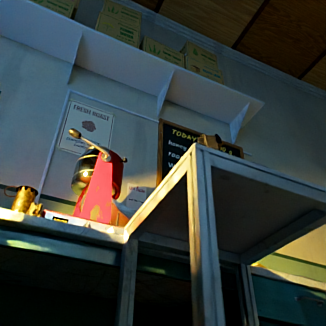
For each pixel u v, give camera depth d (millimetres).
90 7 2850
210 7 3153
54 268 1292
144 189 2008
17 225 1028
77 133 1402
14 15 2109
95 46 2250
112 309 1546
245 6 3142
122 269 1040
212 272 617
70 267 1282
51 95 2114
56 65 2285
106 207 1317
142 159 2142
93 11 2837
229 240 1165
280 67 3641
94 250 1103
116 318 954
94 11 2843
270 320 1279
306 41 3406
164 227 1103
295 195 870
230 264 1230
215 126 2680
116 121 2233
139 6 3125
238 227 1090
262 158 2709
